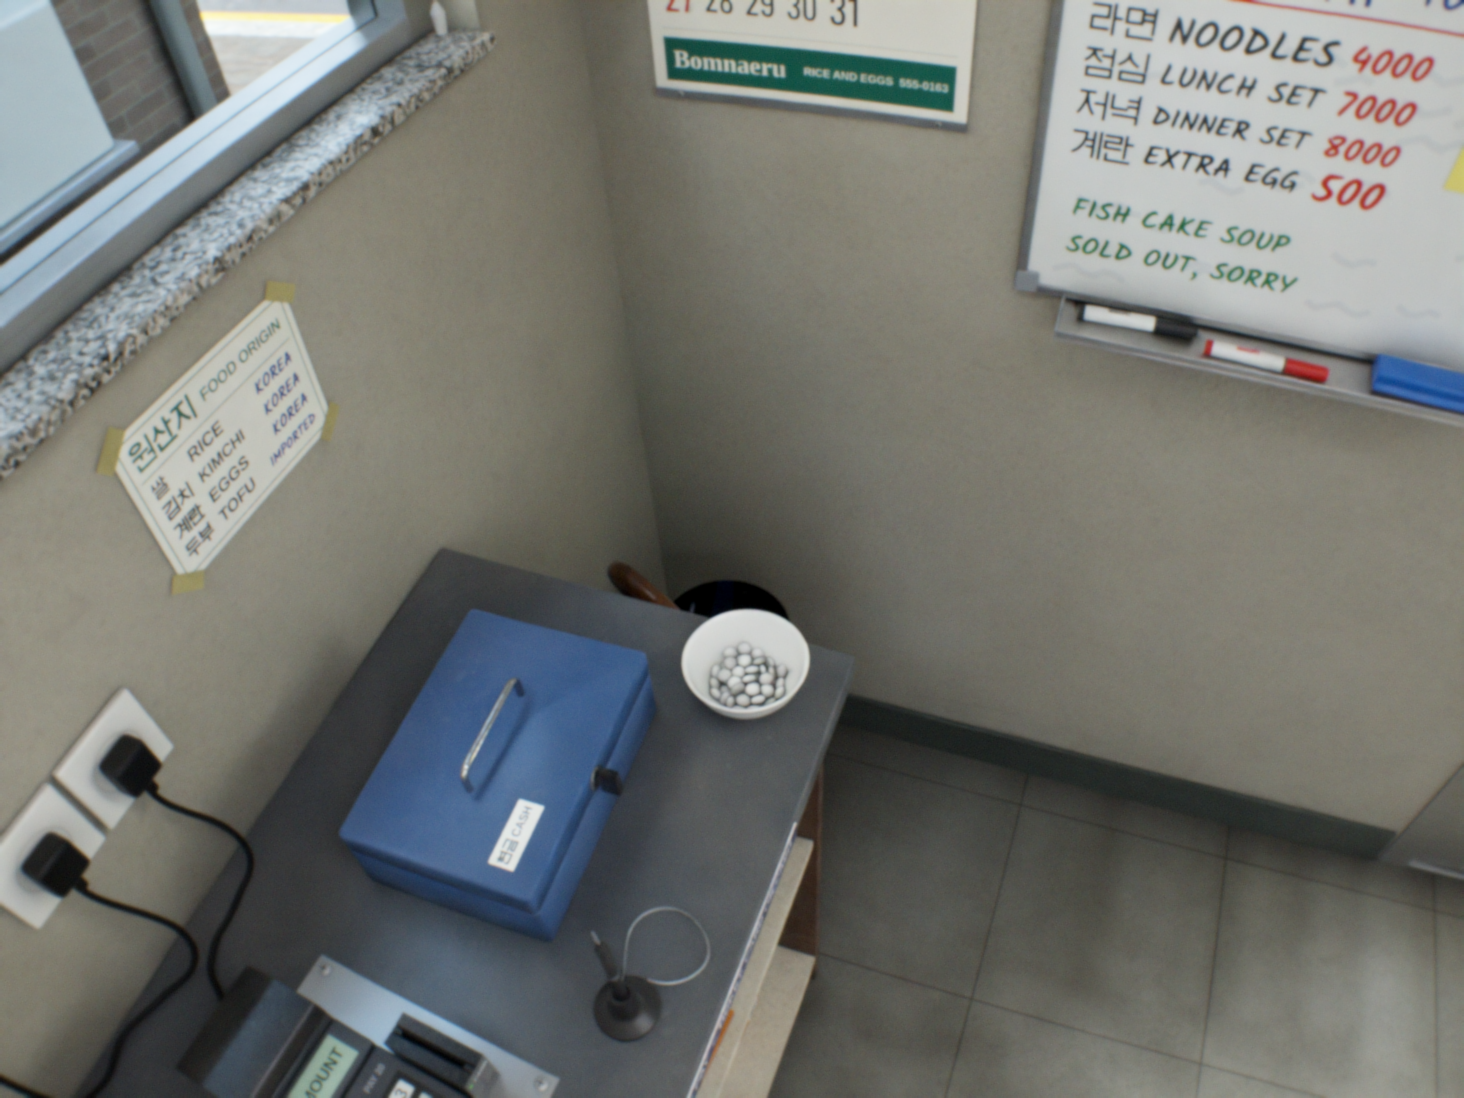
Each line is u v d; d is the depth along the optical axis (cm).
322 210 90.9
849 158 125.7
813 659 110.6
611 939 91.4
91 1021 83.9
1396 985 171.2
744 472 173.2
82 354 70.7
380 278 101.3
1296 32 95.5
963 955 182.0
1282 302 116.8
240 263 83.2
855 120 121.7
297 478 96.8
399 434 110.9
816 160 127.5
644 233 144.9
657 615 115.5
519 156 119.4
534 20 114.6
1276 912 182.2
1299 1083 162.0
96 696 78.6
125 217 78.0
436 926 92.8
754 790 100.8
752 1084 158.8
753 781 101.4
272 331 88.5
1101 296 125.3
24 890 73.8
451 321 115.1
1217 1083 163.4
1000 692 191.2
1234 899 184.7
